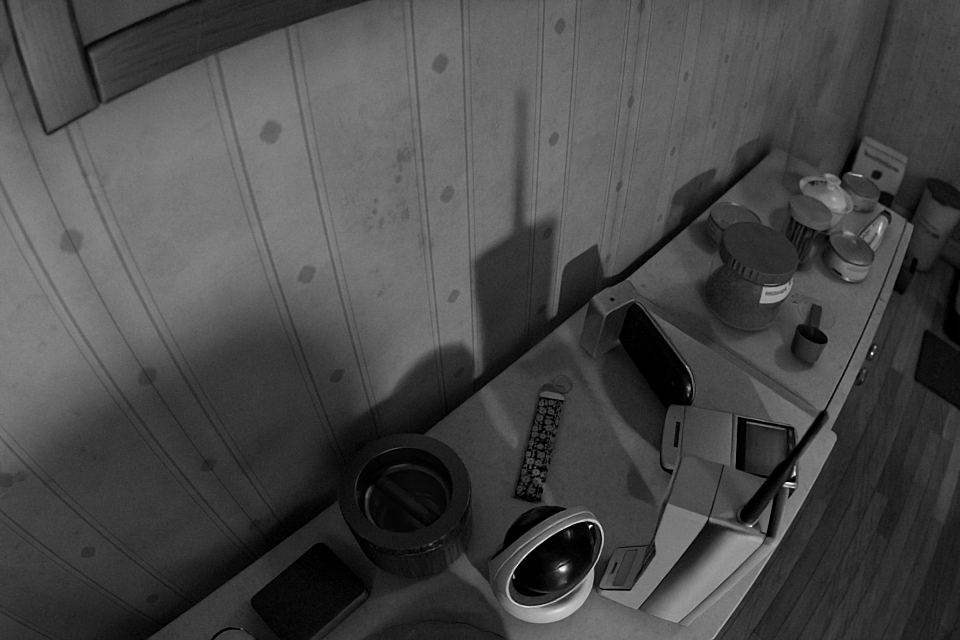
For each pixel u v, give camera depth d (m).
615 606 0.447
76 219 0.237
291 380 0.423
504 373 0.633
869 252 0.762
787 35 0.845
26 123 0.191
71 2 0.163
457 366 0.594
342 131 0.341
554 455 0.559
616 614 0.442
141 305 0.294
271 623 0.407
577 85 0.490
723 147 0.853
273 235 0.344
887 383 1.567
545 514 0.396
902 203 2.096
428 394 0.581
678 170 0.758
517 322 0.639
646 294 0.746
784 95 0.988
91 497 0.320
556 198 0.564
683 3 0.544
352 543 0.494
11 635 0.293
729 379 0.619
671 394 0.569
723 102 0.762
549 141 0.505
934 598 1.039
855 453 1.398
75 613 0.345
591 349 0.635
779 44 0.833
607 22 0.470
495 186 0.484
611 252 0.728
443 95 0.385
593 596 0.455
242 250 0.332
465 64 0.383
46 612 0.319
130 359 0.304
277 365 0.404
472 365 0.616
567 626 0.436
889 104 1.911
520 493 0.525
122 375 0.304
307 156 0.332
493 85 0.415
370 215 0.398
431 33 0.346
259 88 0.282
